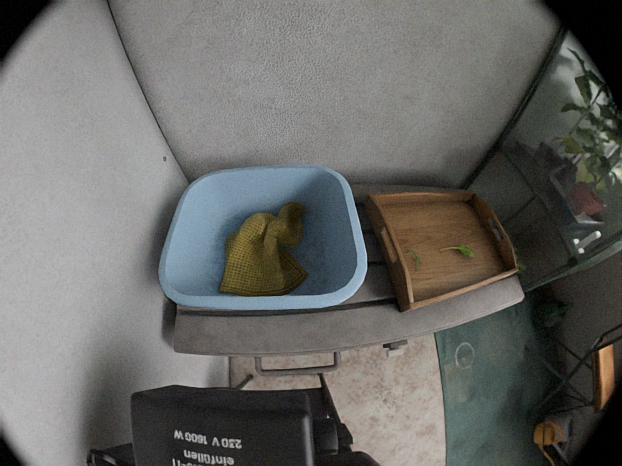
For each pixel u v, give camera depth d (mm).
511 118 326
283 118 415
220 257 427
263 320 366
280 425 99
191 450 85
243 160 517
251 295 382
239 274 397
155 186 389
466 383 664
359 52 273
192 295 277
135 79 249
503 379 627
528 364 628
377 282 399
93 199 215
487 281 343
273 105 382
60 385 110
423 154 509
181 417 97
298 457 87
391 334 347
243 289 387
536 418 430
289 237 420
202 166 515
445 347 769
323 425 118
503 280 385
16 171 79
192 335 348
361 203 505
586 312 432
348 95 364
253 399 133
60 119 123
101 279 230
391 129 441
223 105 365
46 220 132
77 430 101
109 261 251
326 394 418
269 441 93
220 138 444
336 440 107
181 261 323
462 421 568
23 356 74
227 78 310
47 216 133
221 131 426
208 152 476
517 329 751
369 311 371
